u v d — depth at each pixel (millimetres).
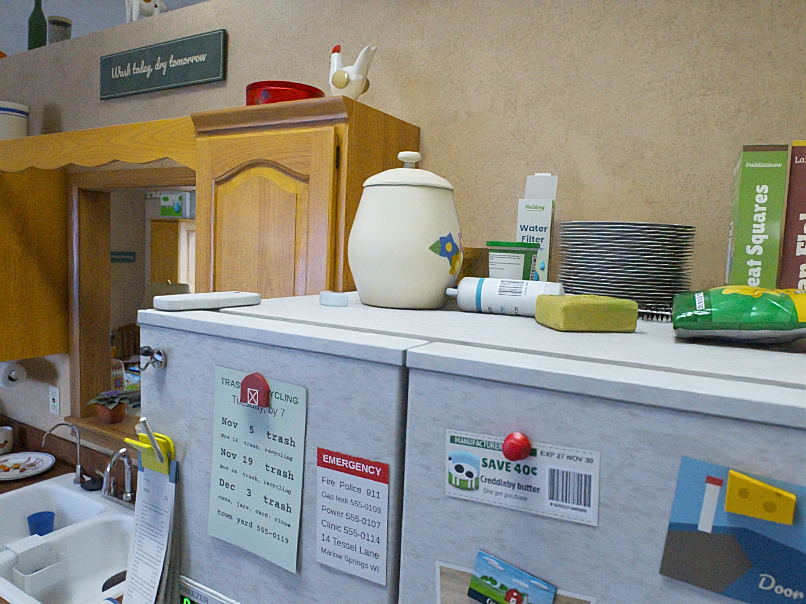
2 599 1408
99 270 2232
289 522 643
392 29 1439
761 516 408
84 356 2207
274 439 649
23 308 2073
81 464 2092
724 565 430
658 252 939
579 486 482
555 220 1268
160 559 728
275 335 639
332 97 1146
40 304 2126
